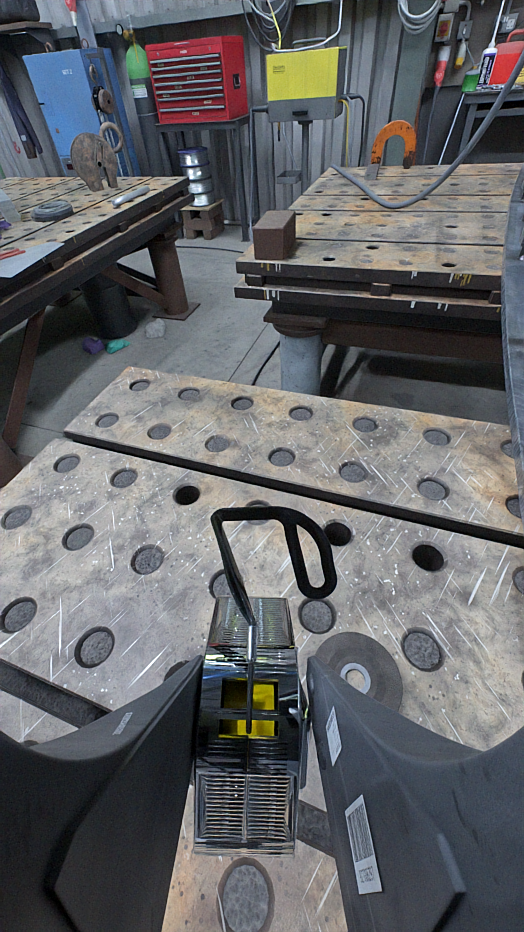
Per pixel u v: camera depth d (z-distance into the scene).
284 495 0.609
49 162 4.695
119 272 2.253
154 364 2.410
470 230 1.371
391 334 1.490
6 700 0.436
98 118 3.458
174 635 0.471
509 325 0.864
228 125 3.250
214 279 3.284
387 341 1.516
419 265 1.194
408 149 2.047
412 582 0.496
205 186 3.762
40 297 1.707
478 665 0.425
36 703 0.465
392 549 0.530
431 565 0.558
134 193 2.074
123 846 0.058
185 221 3.981
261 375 2.241
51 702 0.465
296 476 0.635
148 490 0.637
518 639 0.441
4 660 0.467
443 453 0.646
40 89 3.453
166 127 3.417
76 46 3.813
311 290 1.326
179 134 3.751
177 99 3.228
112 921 0.055
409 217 1.524
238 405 0.786
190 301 3.014
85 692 0.435
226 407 0.775
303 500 0.599
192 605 0.496
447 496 0.586
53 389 2.297
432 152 3.404
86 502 0.629
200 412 0.770
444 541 0.533
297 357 1.650
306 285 1.340
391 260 1.238
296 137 3.690
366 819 0.066
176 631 0.475
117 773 0.055
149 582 0.523
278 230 1.244
